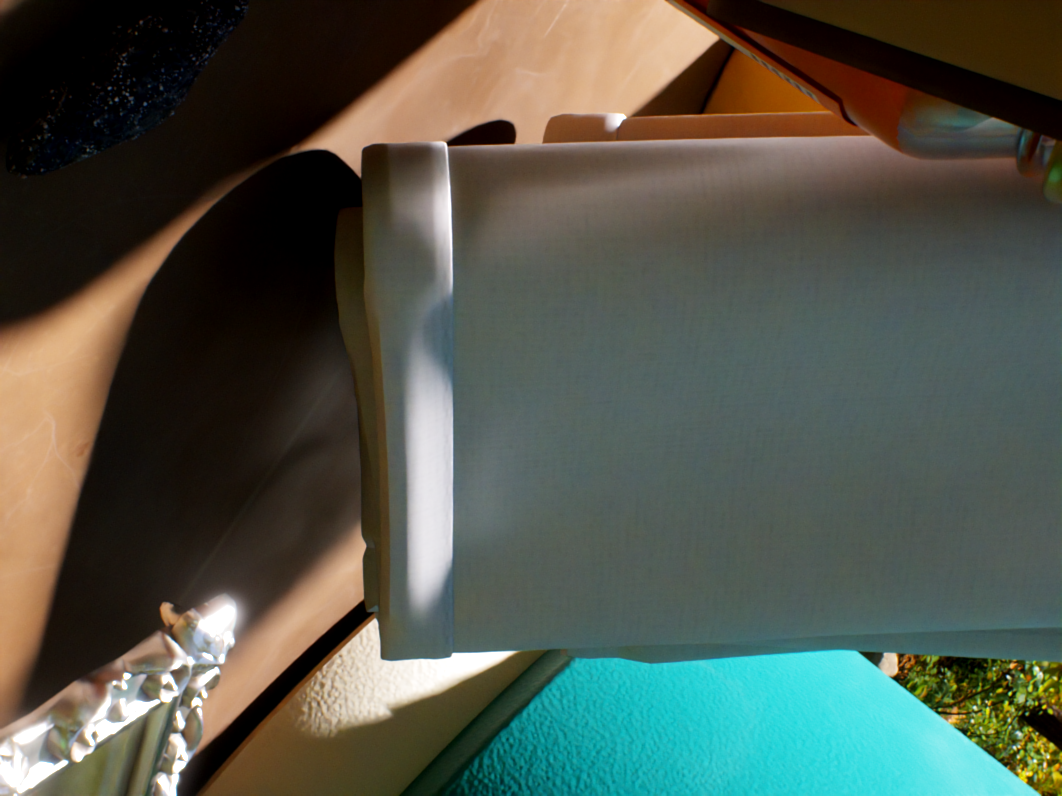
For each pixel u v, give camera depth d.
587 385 0.272
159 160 0.234
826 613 0.305
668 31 0.343
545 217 0.255
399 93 0.274
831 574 0.301
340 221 0.275
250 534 0.334
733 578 0.300
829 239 0.258
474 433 0.277
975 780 0.425
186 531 0.311
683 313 0.262
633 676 0.402
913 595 0.304
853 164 0.260
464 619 0.301
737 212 0.256
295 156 0.261
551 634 0.304
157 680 0.223
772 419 0.283
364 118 0.271
